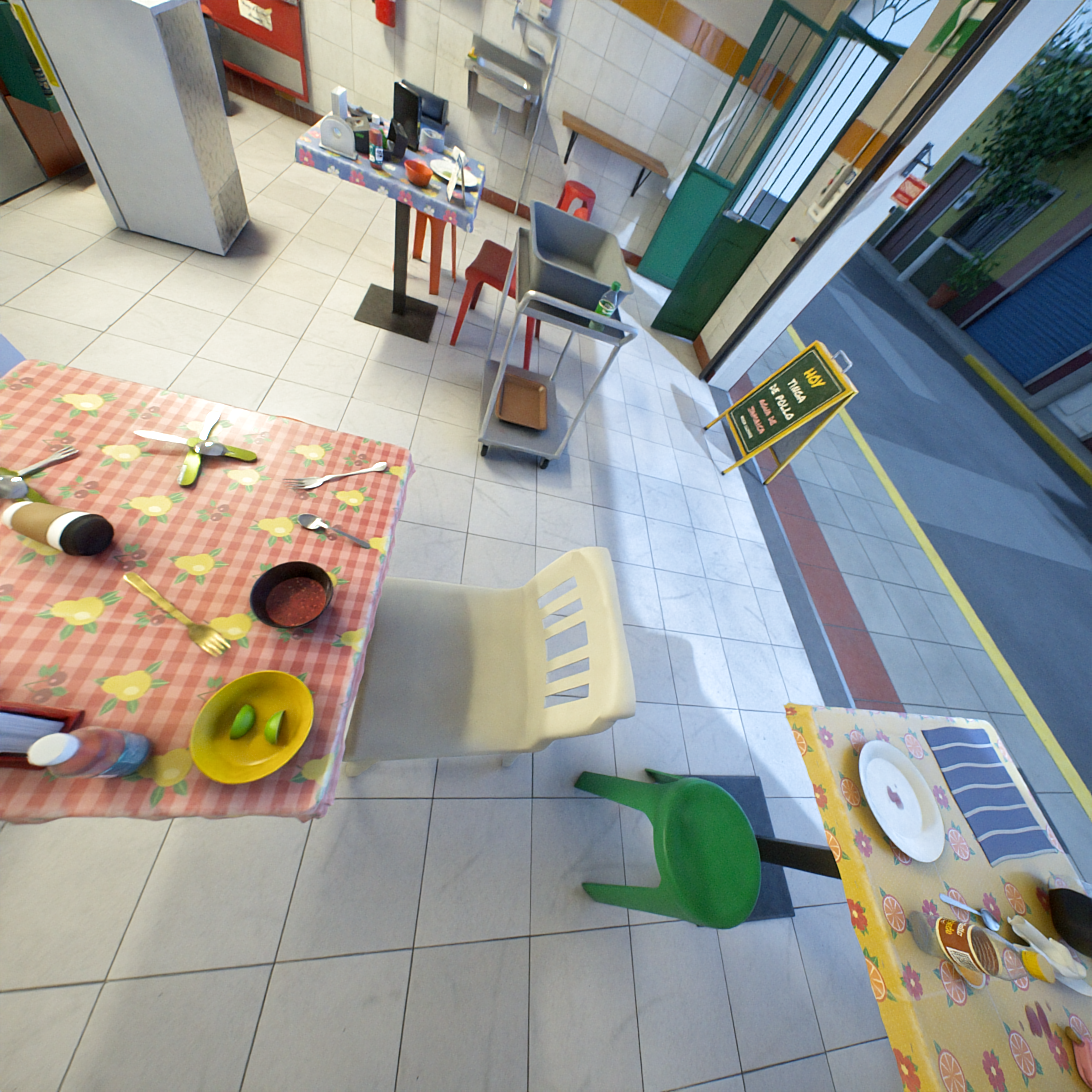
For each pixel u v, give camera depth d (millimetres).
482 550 1686
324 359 1949
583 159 3393
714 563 2141
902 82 2116
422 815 1150
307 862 1020
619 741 1459
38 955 816
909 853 769
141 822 959
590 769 1374
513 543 1760
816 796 841
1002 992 709
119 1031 803
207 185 1853
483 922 1075
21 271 1632
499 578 1644
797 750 1701
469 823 1178
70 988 809
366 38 2849
